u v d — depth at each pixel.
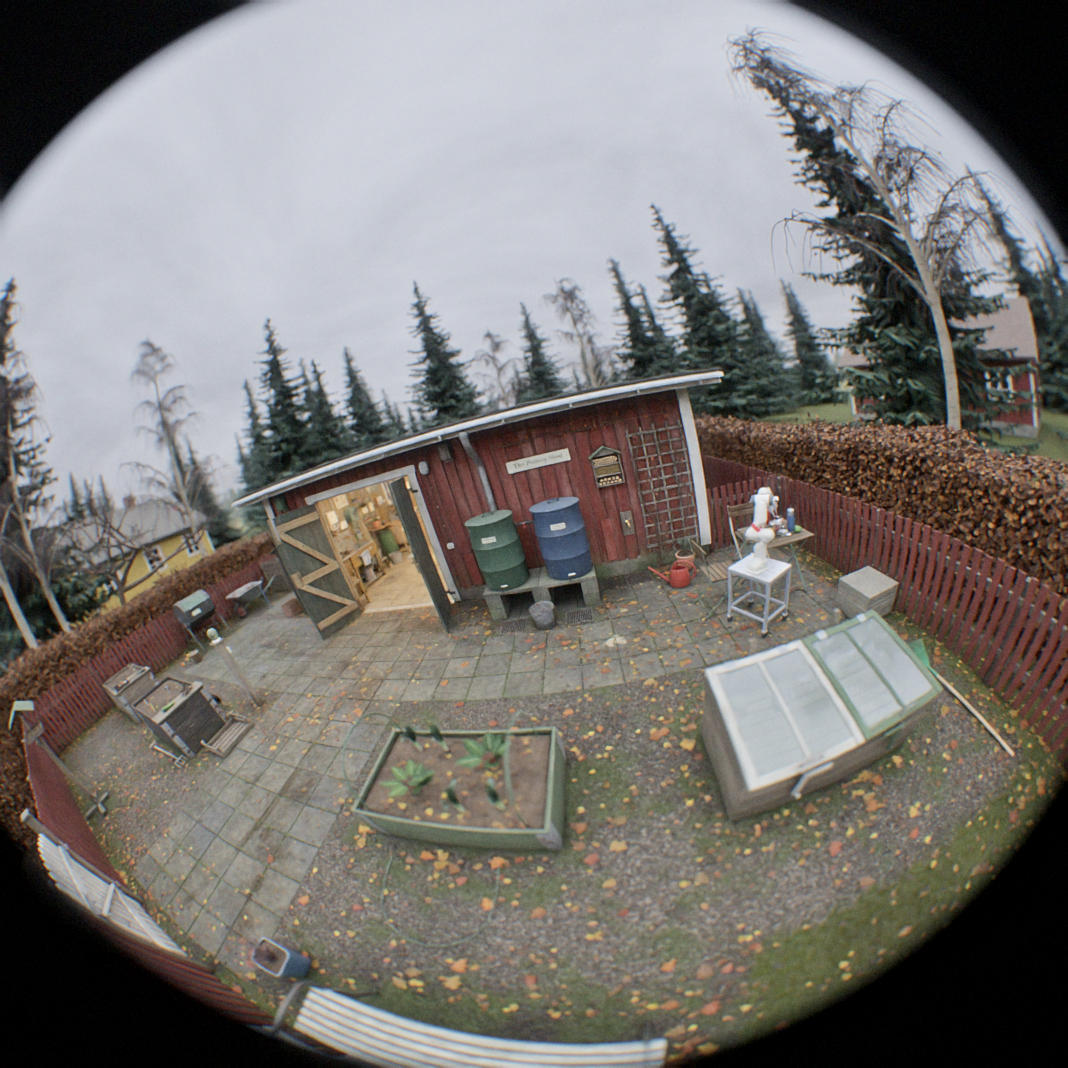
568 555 3.823
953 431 1.551
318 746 2.340
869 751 0.885
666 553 4.434
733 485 5.425
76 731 1.442
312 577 4.533
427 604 5.122
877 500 2.523
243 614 6.075
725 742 1.320
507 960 0.517
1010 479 0.751
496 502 4.477
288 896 0.761
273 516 4.944
